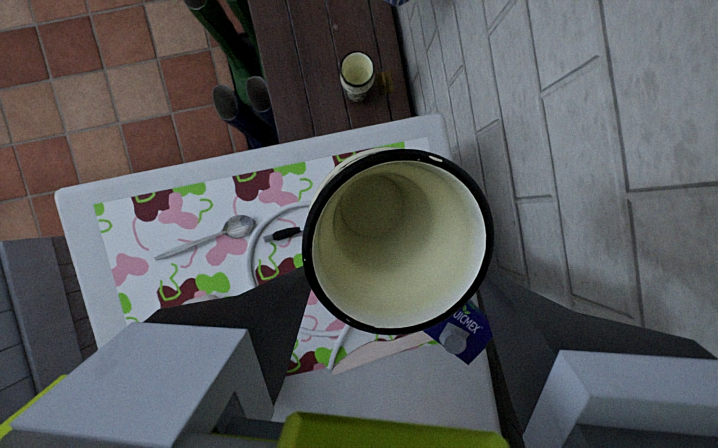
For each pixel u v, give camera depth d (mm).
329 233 134
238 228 325
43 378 886
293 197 327
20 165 1125
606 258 245
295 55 688
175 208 323
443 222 136
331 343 341
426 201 148
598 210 243
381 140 326
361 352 340
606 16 202
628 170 210
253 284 326
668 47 170
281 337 93
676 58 167
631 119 200
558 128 268
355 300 122
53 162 1126
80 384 59
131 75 1113
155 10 1098
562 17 239
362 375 346
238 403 68
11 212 1134
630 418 54
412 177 131
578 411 56
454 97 481
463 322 177
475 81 401
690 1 156
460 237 124
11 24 1084
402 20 681
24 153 1119
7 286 852
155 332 72
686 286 187
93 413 53
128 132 1128
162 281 329
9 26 1085
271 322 85
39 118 1113
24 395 848
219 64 1120
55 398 56
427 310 118
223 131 1139
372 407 349
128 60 1109
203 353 65
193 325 77
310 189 327
